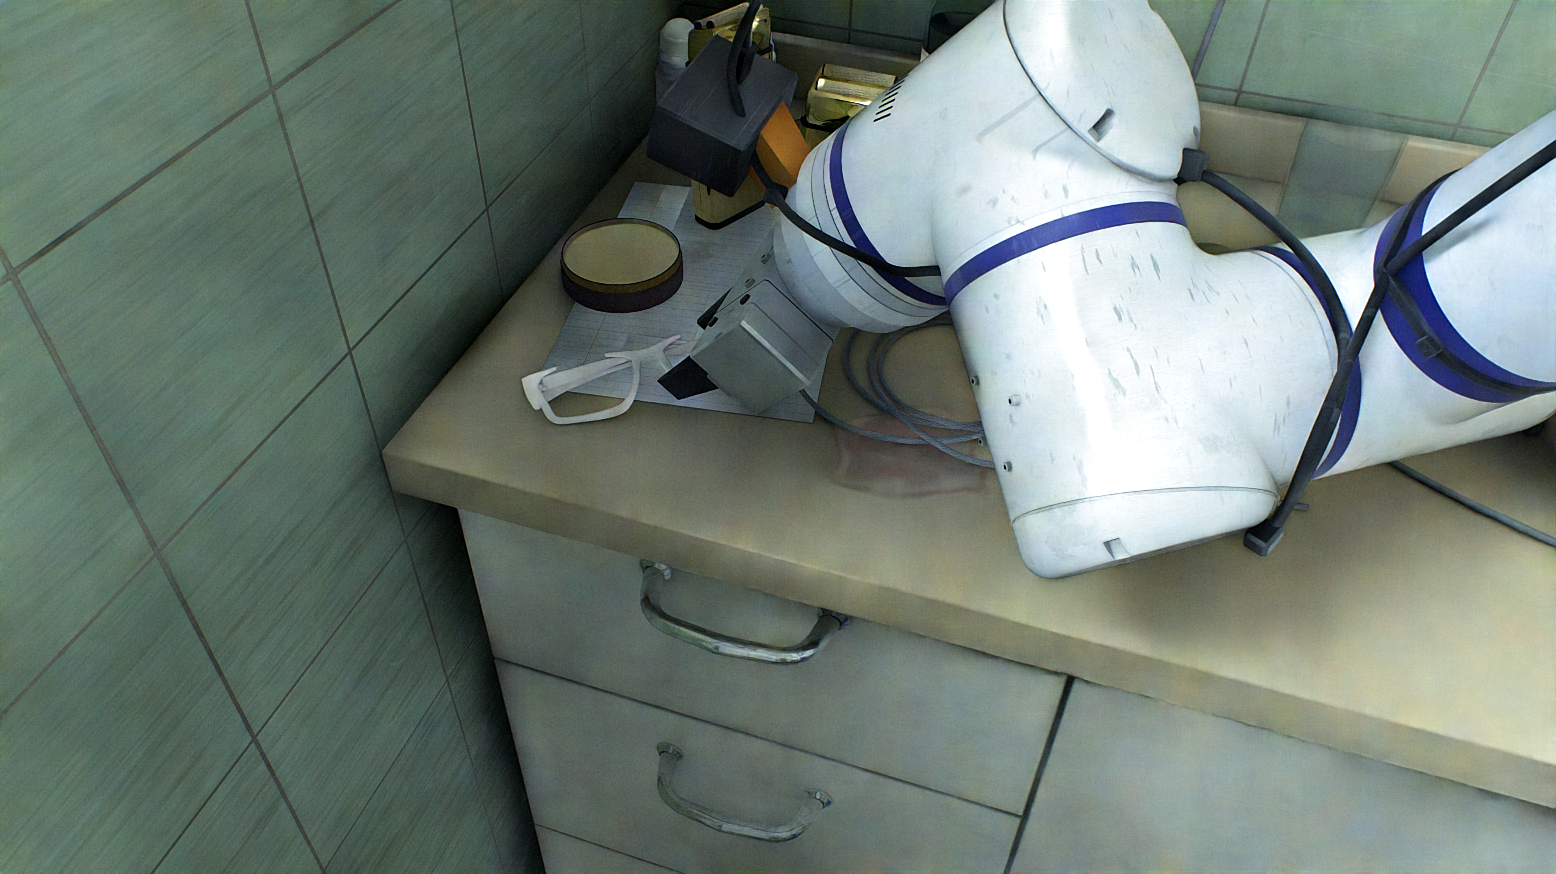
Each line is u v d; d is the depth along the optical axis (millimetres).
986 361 453
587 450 652
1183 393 418
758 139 533
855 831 831
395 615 731
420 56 618
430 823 852
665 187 856
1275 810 663
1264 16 819
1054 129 429
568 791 937
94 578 482
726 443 659
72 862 508
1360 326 421
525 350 716
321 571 640
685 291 762
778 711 761
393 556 711
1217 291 439
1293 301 439
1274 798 656
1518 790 536
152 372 486
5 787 462
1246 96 859
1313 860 682
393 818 793
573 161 825
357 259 606
